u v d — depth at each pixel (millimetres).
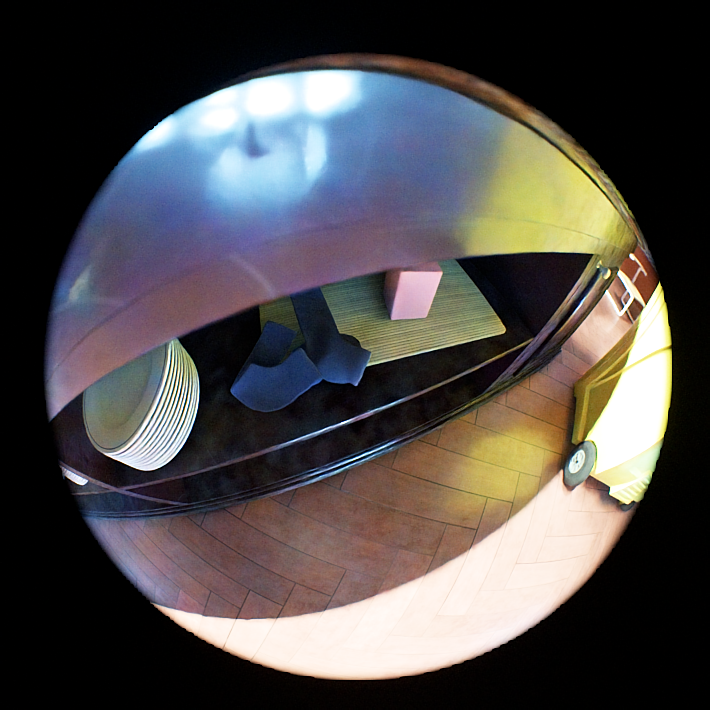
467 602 520
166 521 606
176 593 424
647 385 382
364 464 799
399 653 389
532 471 779
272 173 65
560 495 712
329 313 506
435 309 533
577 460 690
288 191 74
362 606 538
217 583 518
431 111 54
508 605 469
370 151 69
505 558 605
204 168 50
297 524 685
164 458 313
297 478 670
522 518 684
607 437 573
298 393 422
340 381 432
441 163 81
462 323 518
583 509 651
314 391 431
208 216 67
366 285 557
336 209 89
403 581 592
